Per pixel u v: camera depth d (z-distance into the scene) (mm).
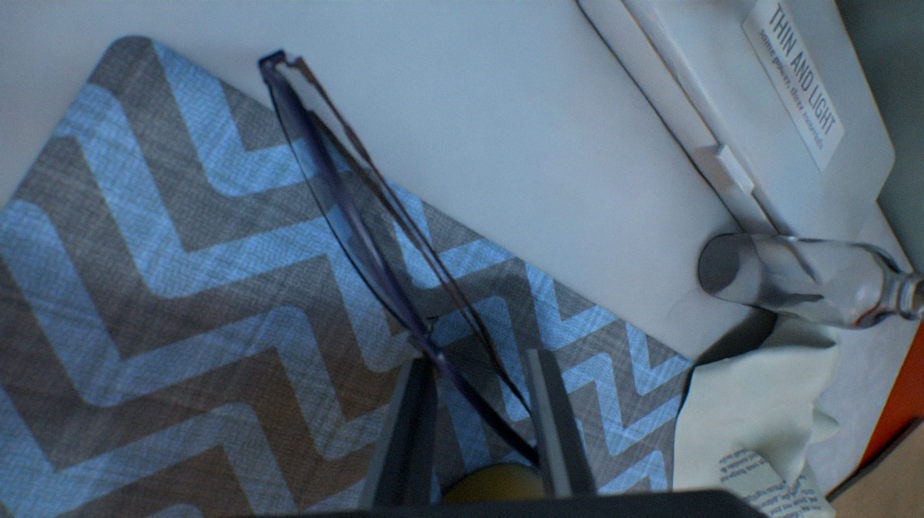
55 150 104
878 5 201
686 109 180
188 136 116
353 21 132
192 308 121
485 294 165
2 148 101
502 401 176
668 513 63
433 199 152
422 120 146
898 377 368
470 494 161
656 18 151
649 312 212
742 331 251
